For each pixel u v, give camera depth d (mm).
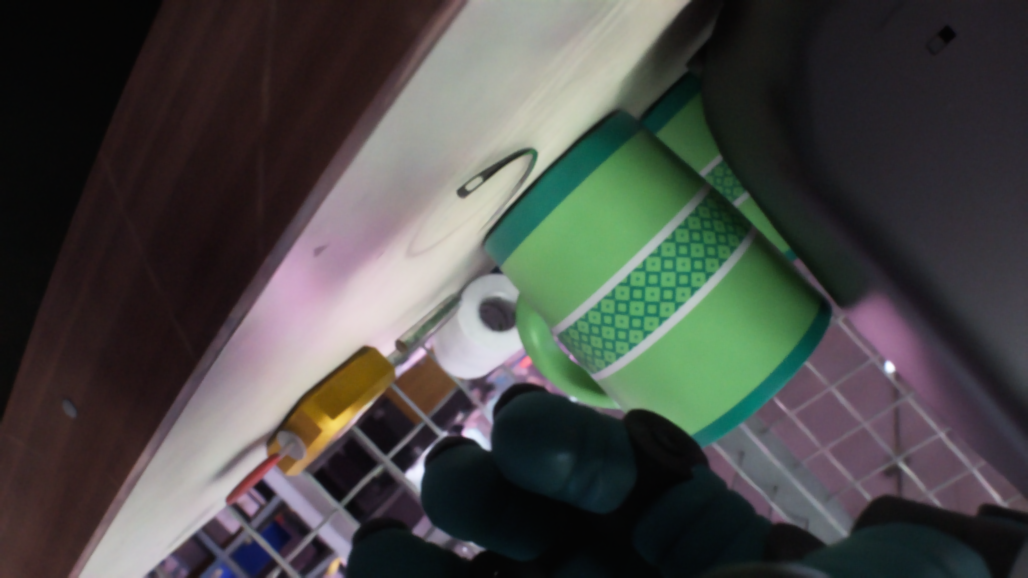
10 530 172
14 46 388
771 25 183
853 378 3611
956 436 2521
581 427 98
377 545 108
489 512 106
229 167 97
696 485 100
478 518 106
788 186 192
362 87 85
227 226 102
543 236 265
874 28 176
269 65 89
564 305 273
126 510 158
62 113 384
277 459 240
